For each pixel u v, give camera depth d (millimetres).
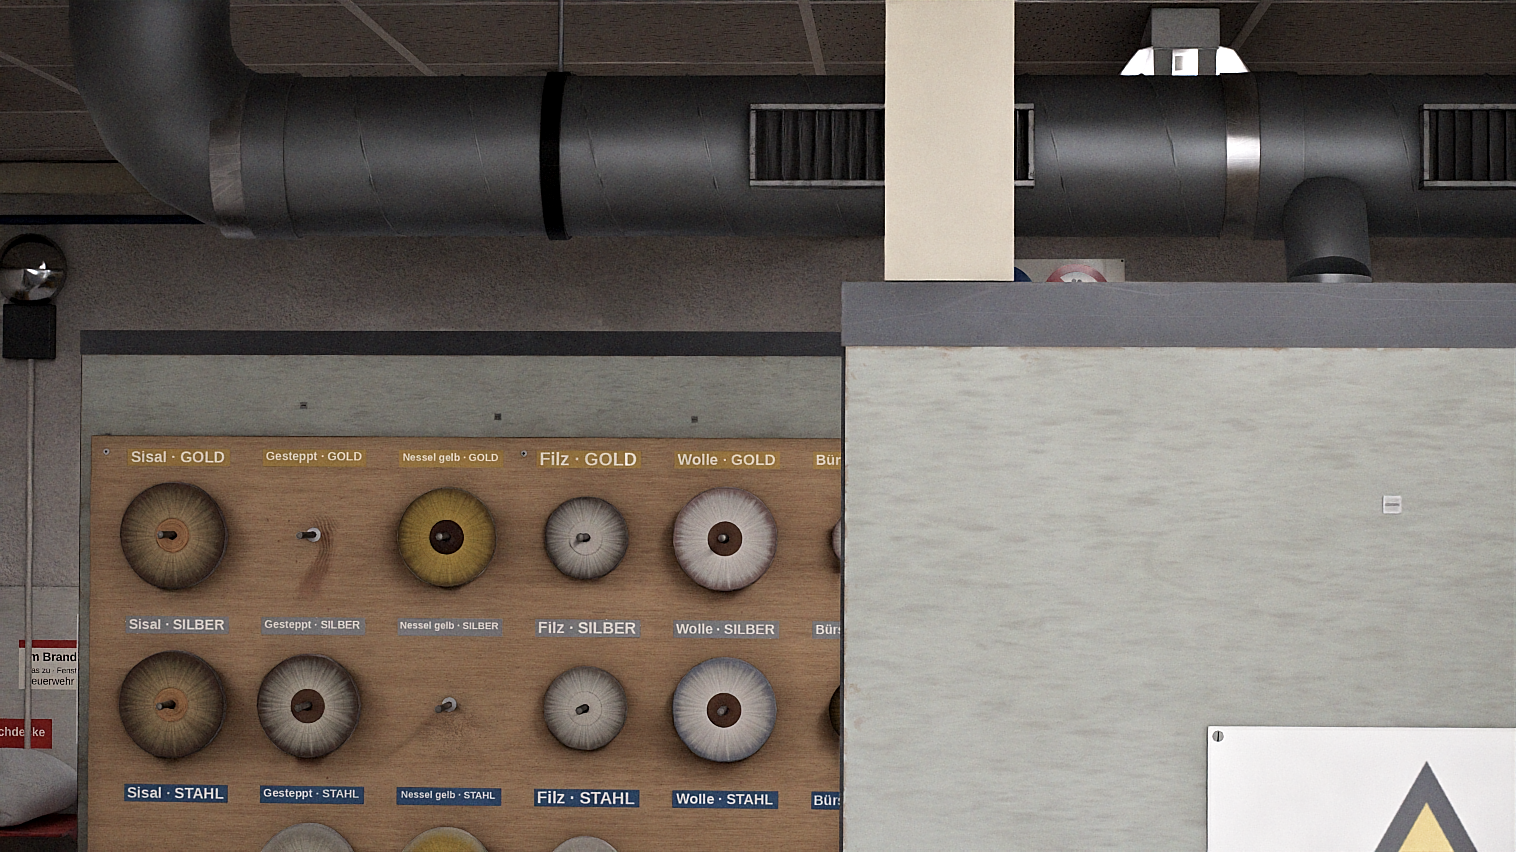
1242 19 4375
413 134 3779
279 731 3764
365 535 3796
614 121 3770
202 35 3833
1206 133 3729
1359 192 3723
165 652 3776
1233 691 1438
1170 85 3770
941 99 1457
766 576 3770
